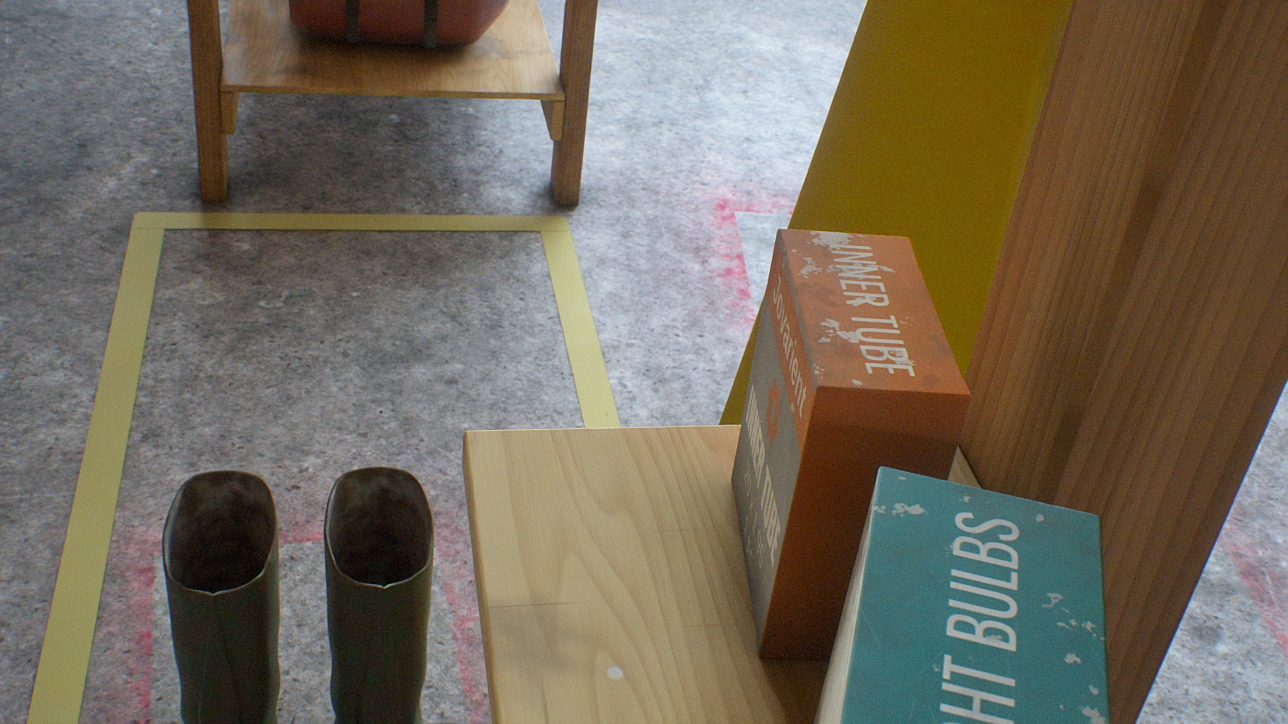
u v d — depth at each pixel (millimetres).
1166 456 562
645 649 516
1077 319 536
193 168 2370
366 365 1983
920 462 470
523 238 2306
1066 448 552
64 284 2060
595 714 489
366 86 2233
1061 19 892
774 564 500
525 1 2586
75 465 1752
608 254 2295
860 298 497
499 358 2032
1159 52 480
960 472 621
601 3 3155
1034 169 567
